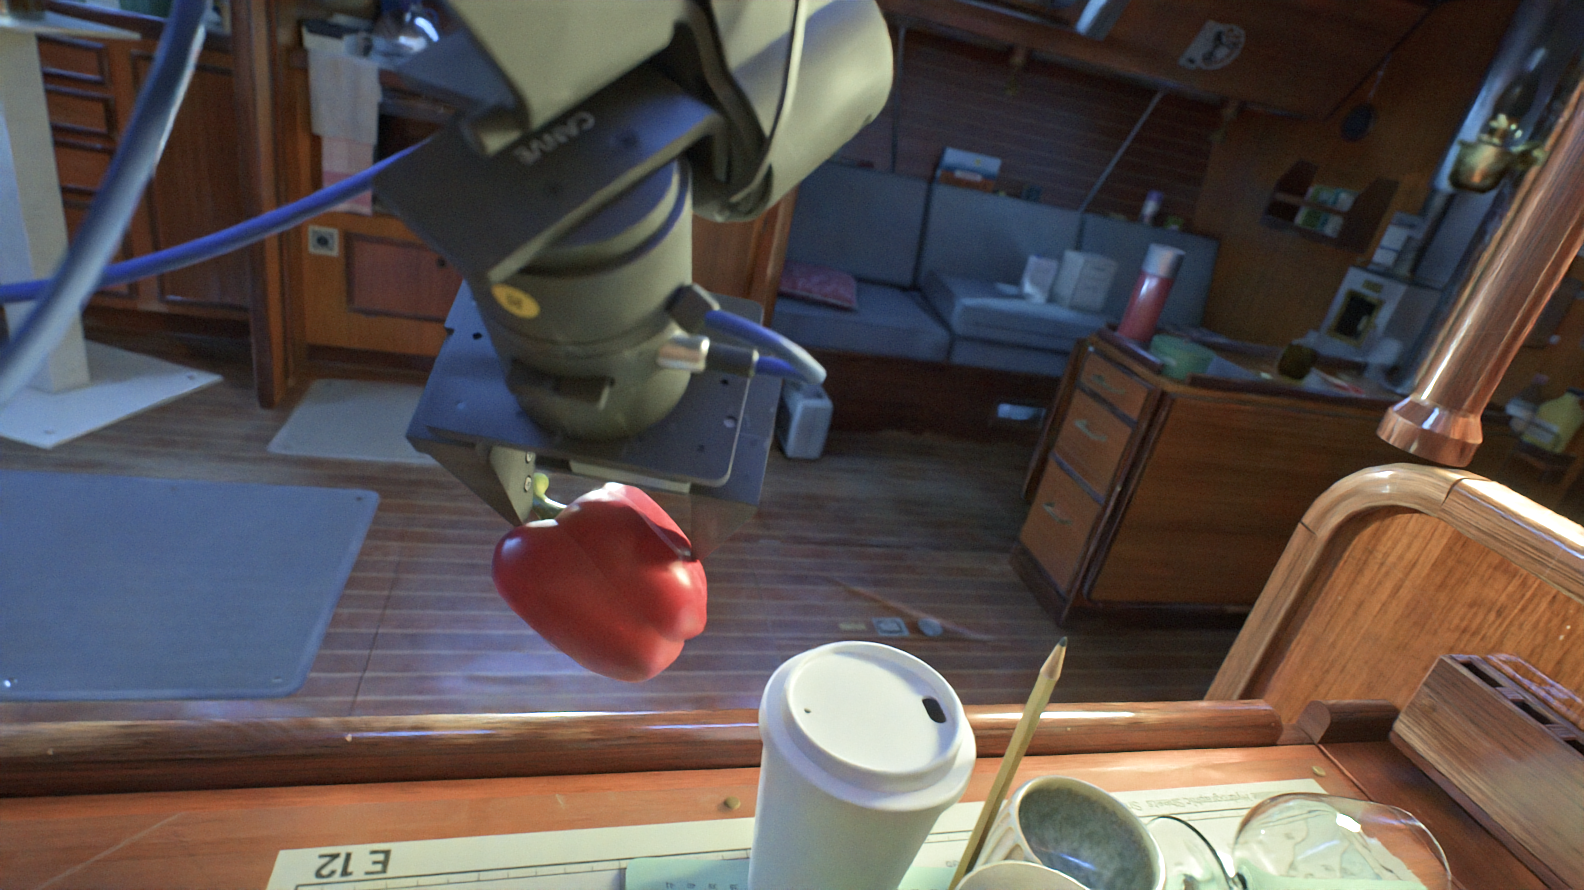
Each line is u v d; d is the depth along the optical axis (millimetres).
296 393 2432
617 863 387
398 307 2624
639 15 167
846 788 308
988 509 2706
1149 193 3762
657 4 169
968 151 3713
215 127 2338
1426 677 548
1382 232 3018
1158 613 2222
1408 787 559
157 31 2204
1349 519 639
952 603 2161
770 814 341
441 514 2038
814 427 2675
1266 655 703
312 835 368
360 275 2554
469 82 176
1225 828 489
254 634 1558
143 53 2219
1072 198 3829
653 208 192
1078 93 3697
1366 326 2820
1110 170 3814
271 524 1860
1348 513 637
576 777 425
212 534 1788
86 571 1613
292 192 2355
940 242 3423
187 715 1373
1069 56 3156
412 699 1503
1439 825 531
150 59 2228
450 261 179
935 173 3715
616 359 227
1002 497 2813
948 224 3417
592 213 189
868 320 2858
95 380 2235
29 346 133
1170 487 1949
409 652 1604
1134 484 1918
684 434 274
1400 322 2771
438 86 180
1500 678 528
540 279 190
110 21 2172
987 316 2891
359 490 2050
